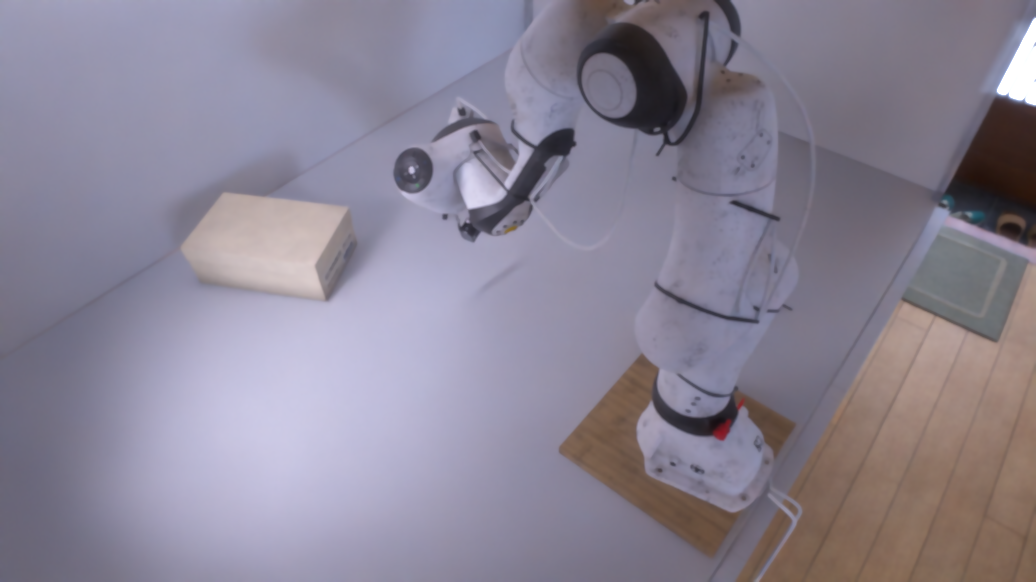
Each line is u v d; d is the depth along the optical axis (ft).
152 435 3.809
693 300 2.595
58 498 3.544
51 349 4.258
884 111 5.083
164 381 4.070
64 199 4.088
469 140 3.304
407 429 3.812
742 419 3.394
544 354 4.162
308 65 5.051
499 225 3.331
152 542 3.374
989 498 5.983
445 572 3.255
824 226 4.923
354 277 4.652
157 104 4.279
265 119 4.975
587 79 2.244
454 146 3.292
